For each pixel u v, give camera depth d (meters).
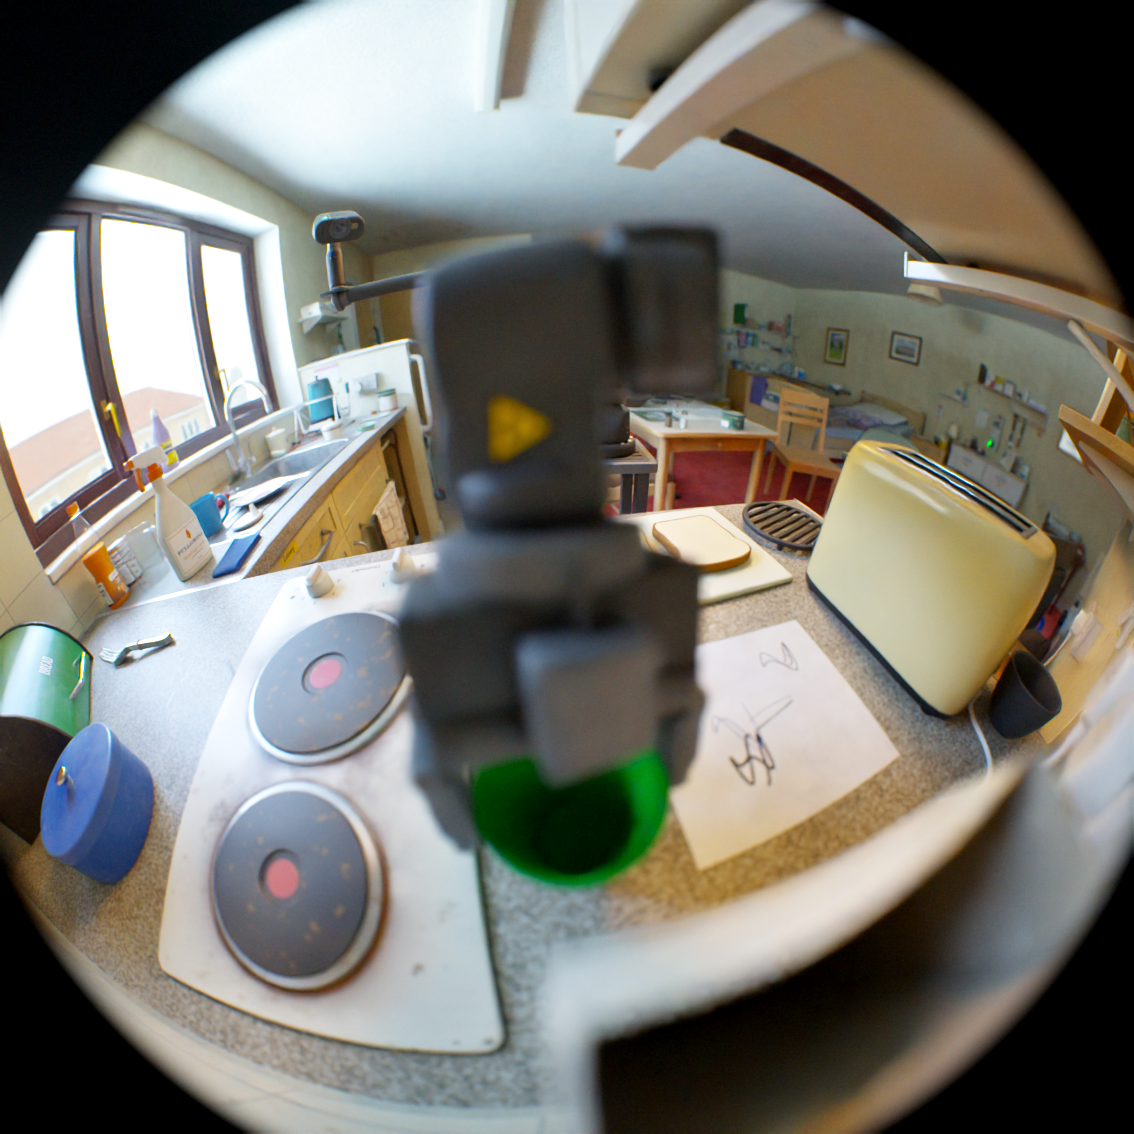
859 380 3.397
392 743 0.254
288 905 0.133
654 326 0.079
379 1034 0.083
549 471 0.090
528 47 0.315
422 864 0.180
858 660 0.298
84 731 0.133
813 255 2.152
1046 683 0.148
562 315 0.075
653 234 0.076
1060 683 0.232
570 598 0.095
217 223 0.595
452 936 0.144
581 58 0.063
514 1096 0.063
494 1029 0.098
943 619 0.206
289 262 1.135
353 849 0.176
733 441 1.651
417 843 0.192
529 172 1.339
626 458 0.674
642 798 0.154
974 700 0.215
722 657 0.321
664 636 0.110
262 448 1.202
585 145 1.035
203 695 0.276
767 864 0.171
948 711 0.206
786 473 2.243
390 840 0.191
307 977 0.098
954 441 2.301
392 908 0.153
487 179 1.376
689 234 0.075
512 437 0.091
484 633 0.092
